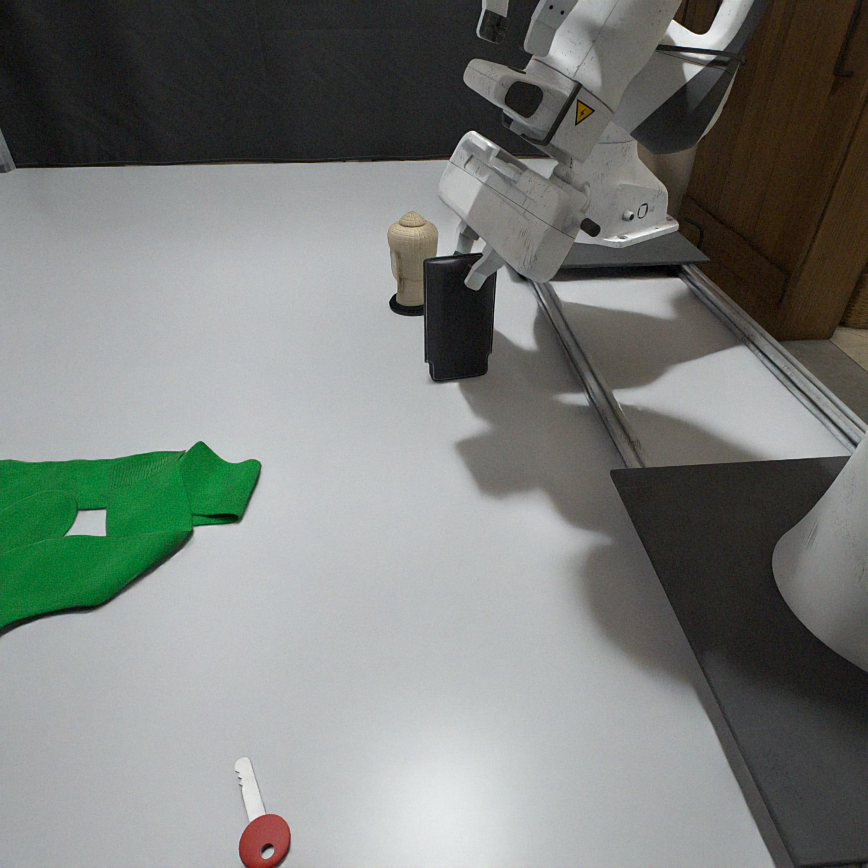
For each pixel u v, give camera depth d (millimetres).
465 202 610
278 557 480
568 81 503
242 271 922
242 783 344
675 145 596
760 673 374
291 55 1295
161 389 667
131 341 751
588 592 454
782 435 607
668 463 572
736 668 377
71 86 1298
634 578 465
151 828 329
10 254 971
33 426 613
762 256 2366
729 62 552
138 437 600
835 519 383
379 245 1009
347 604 445
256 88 1336
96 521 510
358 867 316
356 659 410
